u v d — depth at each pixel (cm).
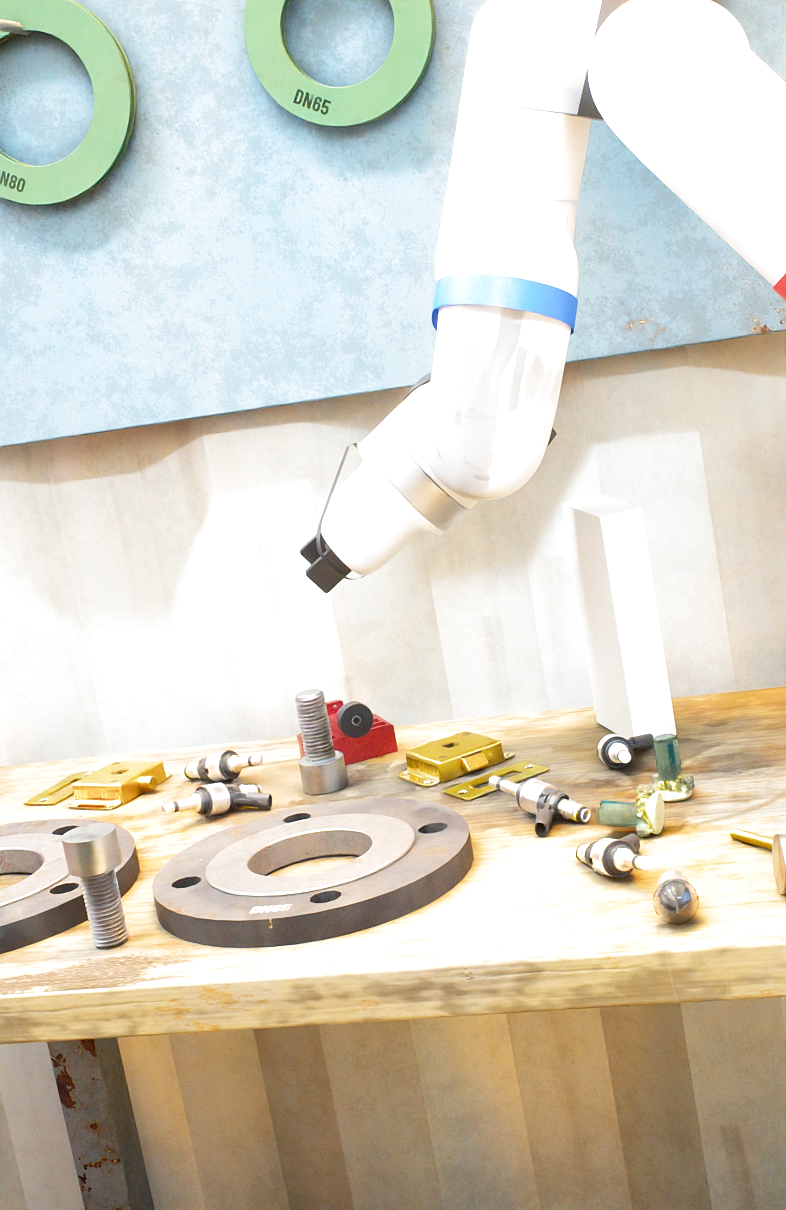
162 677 153.2
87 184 137.7
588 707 140.6
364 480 125.1
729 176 104.9
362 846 118.2
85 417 143.5
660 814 113.6
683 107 104.6
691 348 134.8
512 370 116.3
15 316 142.9
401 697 147.4
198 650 150.8
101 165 137.2
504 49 116.0
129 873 120.7
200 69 135.5
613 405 136.8
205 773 138.1
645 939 99.7
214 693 151.0
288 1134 159.7
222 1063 160.3
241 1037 159.3
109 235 139.8
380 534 123.9
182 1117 162.3
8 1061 161.0
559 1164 155.6
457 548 145.3
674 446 136.5
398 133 133.4
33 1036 107.9
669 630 139.7
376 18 131.9
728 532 137.6
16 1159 163.1
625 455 137.5
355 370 138.1
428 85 132.2
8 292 142.6
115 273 140.4
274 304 138.3
